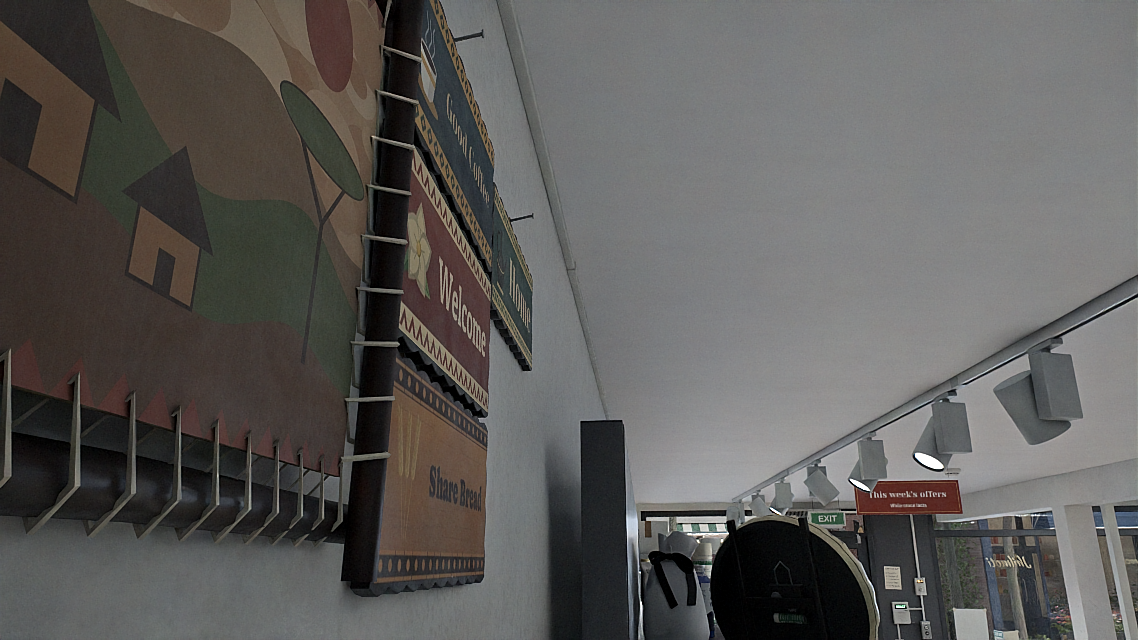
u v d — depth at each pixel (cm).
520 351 86.1
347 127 32.0
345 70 31.8
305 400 27.7
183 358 20.3
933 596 782.9
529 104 100.8
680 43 91.8
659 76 98.0
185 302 20.5
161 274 19.5
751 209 135.3
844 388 277.1
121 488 18.1
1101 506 573.2
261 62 24.7
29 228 15.3
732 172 122.3
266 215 25.0
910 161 119.3
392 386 33.6
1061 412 198.8
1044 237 147.9
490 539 70.3
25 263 15.2
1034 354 204.2
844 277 168.2
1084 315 186.7
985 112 106.3
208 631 24.5
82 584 19.0
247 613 26.9
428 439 45.9
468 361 57.5
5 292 14.7
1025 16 87.6
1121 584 553.7
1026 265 161.9
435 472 47.2
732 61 95.1
